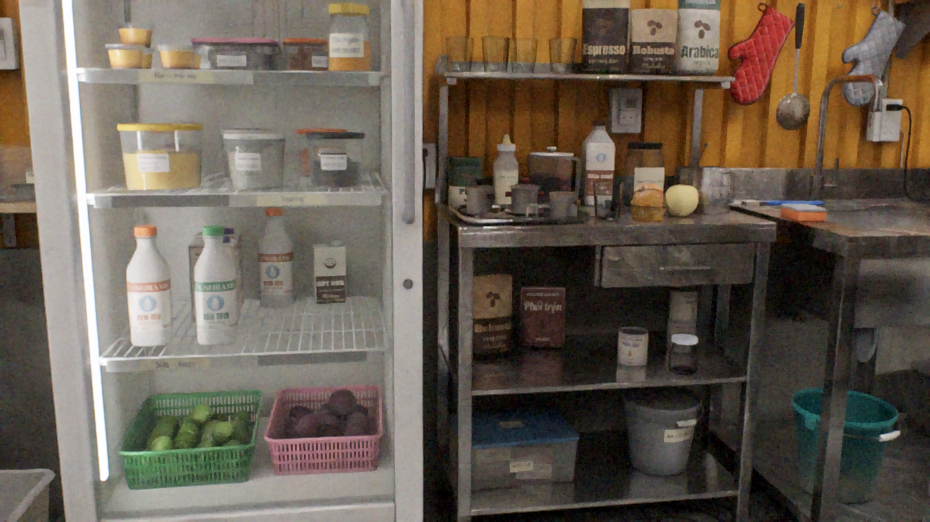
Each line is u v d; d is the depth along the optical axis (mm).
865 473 1938
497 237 1784
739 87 2229
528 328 2156
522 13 2166
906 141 2443
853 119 2377
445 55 2099
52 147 1308
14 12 1988
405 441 1500
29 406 2149
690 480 2078
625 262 1839
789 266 2070
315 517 1499
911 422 2396
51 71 1287
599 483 2058
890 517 1896
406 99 1336
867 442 1910
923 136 2425
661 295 2383
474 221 1791
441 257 2187
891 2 2312
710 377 1959
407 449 1504
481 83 2183
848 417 2106
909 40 2326
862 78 2062
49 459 2184
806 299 1998
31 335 2116
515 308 2317
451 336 2302
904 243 1725
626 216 1966
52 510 2211
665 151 2325
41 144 1304
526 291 2154
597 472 2120
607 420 2430
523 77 1979
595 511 2260
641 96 2222
